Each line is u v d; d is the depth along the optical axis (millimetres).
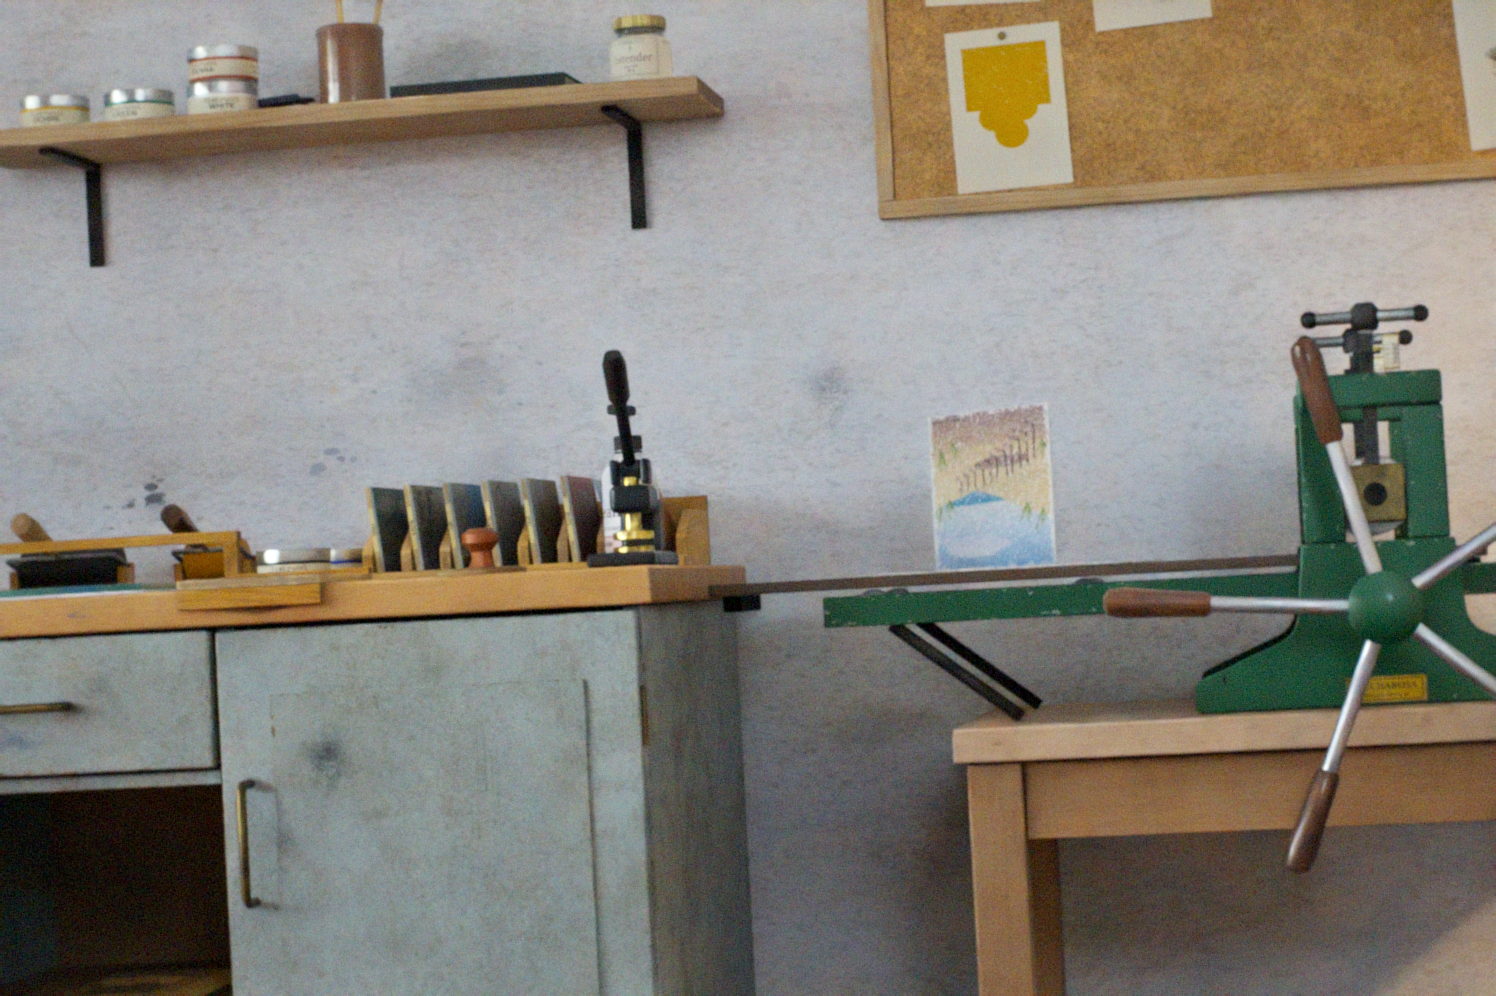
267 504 4007
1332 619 3300
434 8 3986
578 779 3285
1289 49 3811
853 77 3907
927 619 3402
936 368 3885
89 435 4043
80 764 3369
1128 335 3851
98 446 4041
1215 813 3264
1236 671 3314
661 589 3337
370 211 3994
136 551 4031
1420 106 3787
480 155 3974
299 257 4006
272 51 4016
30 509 4053
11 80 4067
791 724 3904
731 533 3919
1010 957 3280
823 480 3903
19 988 3768
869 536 3893
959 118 3867
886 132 3877
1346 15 3802
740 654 3914
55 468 4049
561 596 3290
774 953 3902
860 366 3899
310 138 3931
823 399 3905
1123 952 3839
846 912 3889
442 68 3983
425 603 3312
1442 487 3286
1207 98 3825
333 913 3321
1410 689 3285
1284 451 3821
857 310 3901
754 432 3917
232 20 4025
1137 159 3836
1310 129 3806
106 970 3915
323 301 4001
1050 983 3712
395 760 3314
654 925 3295
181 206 4030
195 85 3888
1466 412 3791
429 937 3306
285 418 4005
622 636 3285
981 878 3286
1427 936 3786
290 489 4003
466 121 3861
